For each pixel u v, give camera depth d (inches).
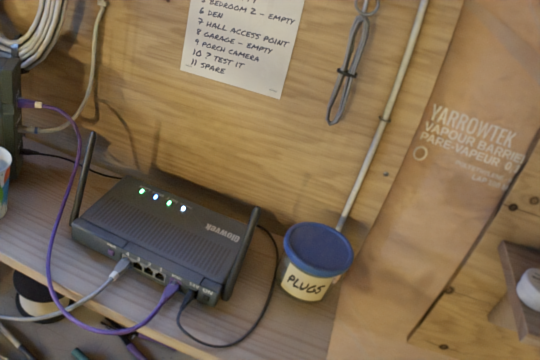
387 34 20.15
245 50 23.92
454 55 20.21
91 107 30.45
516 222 20.06
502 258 19.96
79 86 30.19
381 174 23.04
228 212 28.81
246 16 23.13
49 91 31.61
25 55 28.14
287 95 23.88
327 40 21.70
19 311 34.24
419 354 27.52
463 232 22.68
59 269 22.33
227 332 19.83
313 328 20.18
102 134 30.97
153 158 29.81
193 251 22.61
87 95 28.94
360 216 24.59
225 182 27.99
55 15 26.00
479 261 21.90
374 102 21.77
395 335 27.72
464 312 23.48
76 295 21.23
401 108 21.19
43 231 24.60
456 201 22.21
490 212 21.97
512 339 22.44
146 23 26.02
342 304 28.89
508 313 20.41
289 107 24.10
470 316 23.37
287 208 26.67
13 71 24.39
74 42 28.91
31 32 27.31
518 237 20.26
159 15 25.44
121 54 27.66
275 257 24.45
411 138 21.50
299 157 24.99
